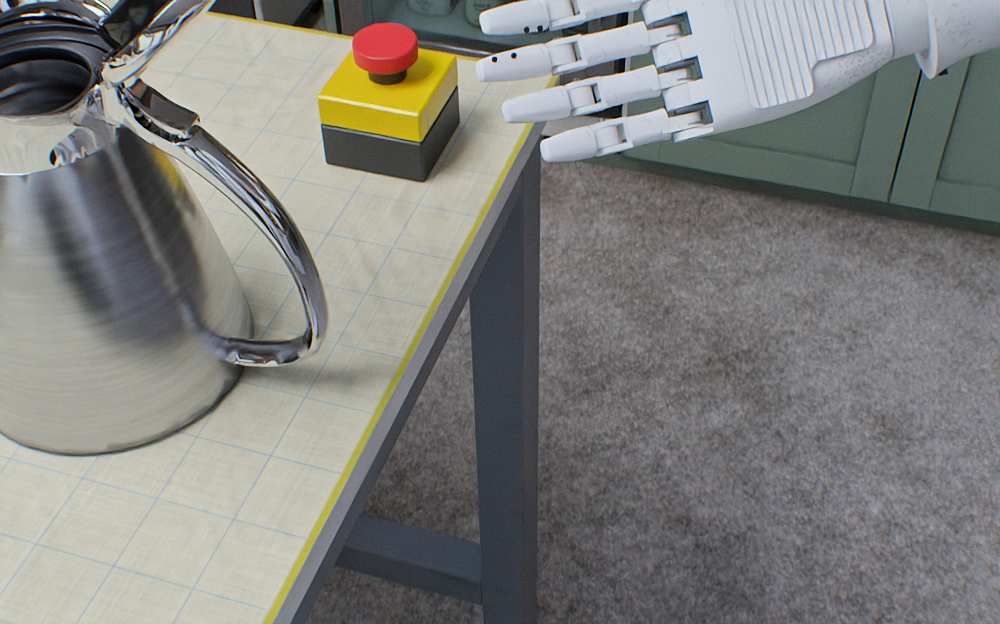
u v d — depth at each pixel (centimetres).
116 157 59.2
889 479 164.9
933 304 187.5
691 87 57.3
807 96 55.9
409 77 80.5
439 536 132.4
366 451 66.9
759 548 157.6
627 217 202.1
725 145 193.1
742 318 185.9
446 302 75.2
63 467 65.6
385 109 78.3
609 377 178.0
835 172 190.5
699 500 162.8
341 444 66.5
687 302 188.3
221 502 63.9
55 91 63.9
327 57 91.9
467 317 186.6
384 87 79.8
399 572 132.0
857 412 173.0
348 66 81.5
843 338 182.8
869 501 162.5
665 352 181.2
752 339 182.9
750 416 172.7
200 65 91.3
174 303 63.7
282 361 66.8
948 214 197.6
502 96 88.2
